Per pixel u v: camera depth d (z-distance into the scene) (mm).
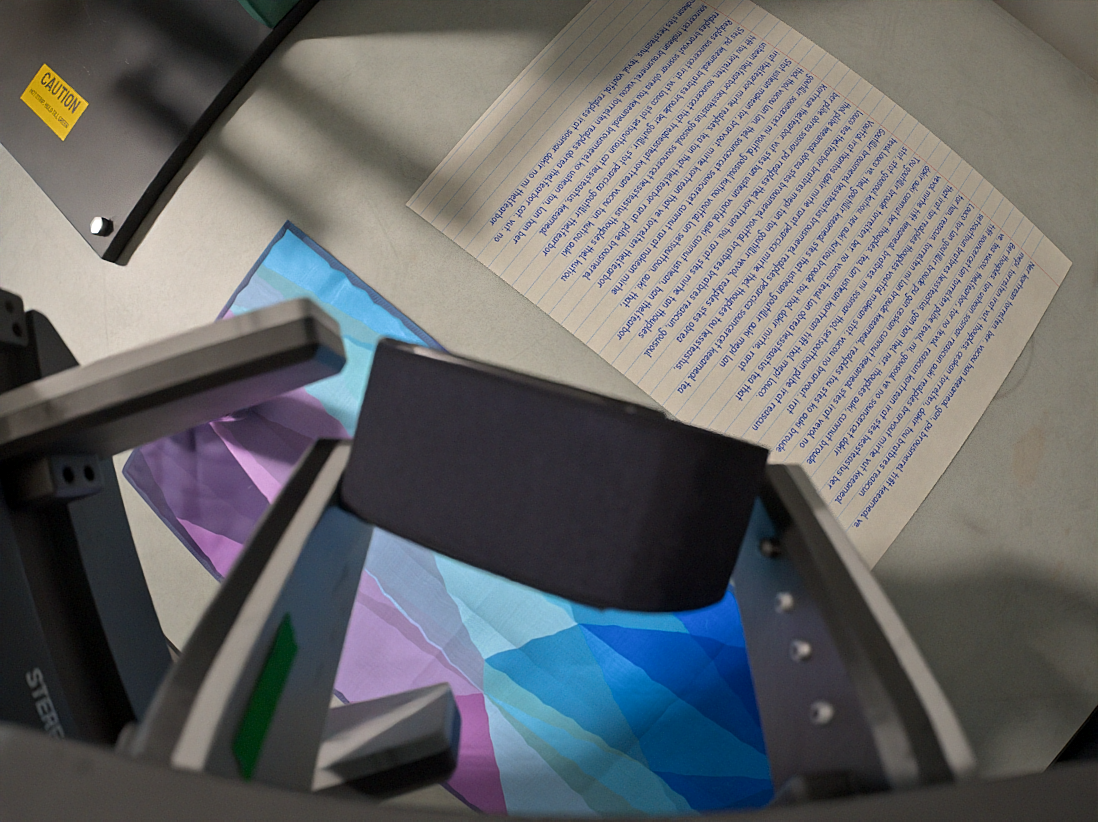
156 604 300
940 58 266
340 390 290
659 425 68
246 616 58
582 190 281
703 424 274
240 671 51
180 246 303
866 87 269
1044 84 259
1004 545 258
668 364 276
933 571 262
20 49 311
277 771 58
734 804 267
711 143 276
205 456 297
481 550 72
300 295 293
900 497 264
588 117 282
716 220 275
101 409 73
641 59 280
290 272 294
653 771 271
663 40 279
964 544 261
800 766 65
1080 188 257
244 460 294
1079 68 257
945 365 263
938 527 262
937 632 261
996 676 256
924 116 266
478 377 72
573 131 283
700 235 276
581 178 282
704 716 270
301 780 66
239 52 291
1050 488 256
